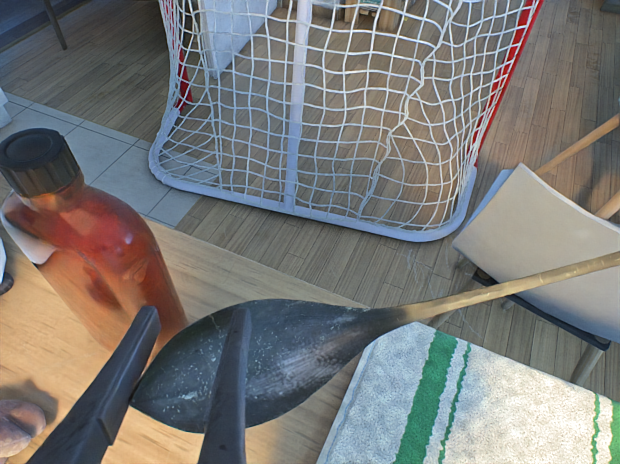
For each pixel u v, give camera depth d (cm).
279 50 241.3
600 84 228.5
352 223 160.8
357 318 15.9
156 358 12.5
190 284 41.1
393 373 35.9
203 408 13.2
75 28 250.4
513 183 72.1
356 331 15.9
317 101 212.9
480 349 37.4
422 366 36.3
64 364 36.1
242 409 10.8
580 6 284.6
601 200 176.2
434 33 257.5
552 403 34.6
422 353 36.9
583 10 281.2
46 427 33.0
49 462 9.4
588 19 273.6
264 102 211.2
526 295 87.1
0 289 39.5
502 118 208.2
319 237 160.8
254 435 33.0
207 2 194.3
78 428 10.1
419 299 145.6
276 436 33.0
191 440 32.7
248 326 13.4
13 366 35.8
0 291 39.5
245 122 201.4
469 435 33.0
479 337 137.7
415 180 180.6
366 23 263.0
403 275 151.4
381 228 159.3
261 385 14.4
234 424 10.2
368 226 159.9
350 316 15.8
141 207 167.6
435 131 200.8
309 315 15.5
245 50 240.3
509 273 86.2
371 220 166.5
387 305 143.9
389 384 35.3
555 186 180.5
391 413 33.9
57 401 34.2
